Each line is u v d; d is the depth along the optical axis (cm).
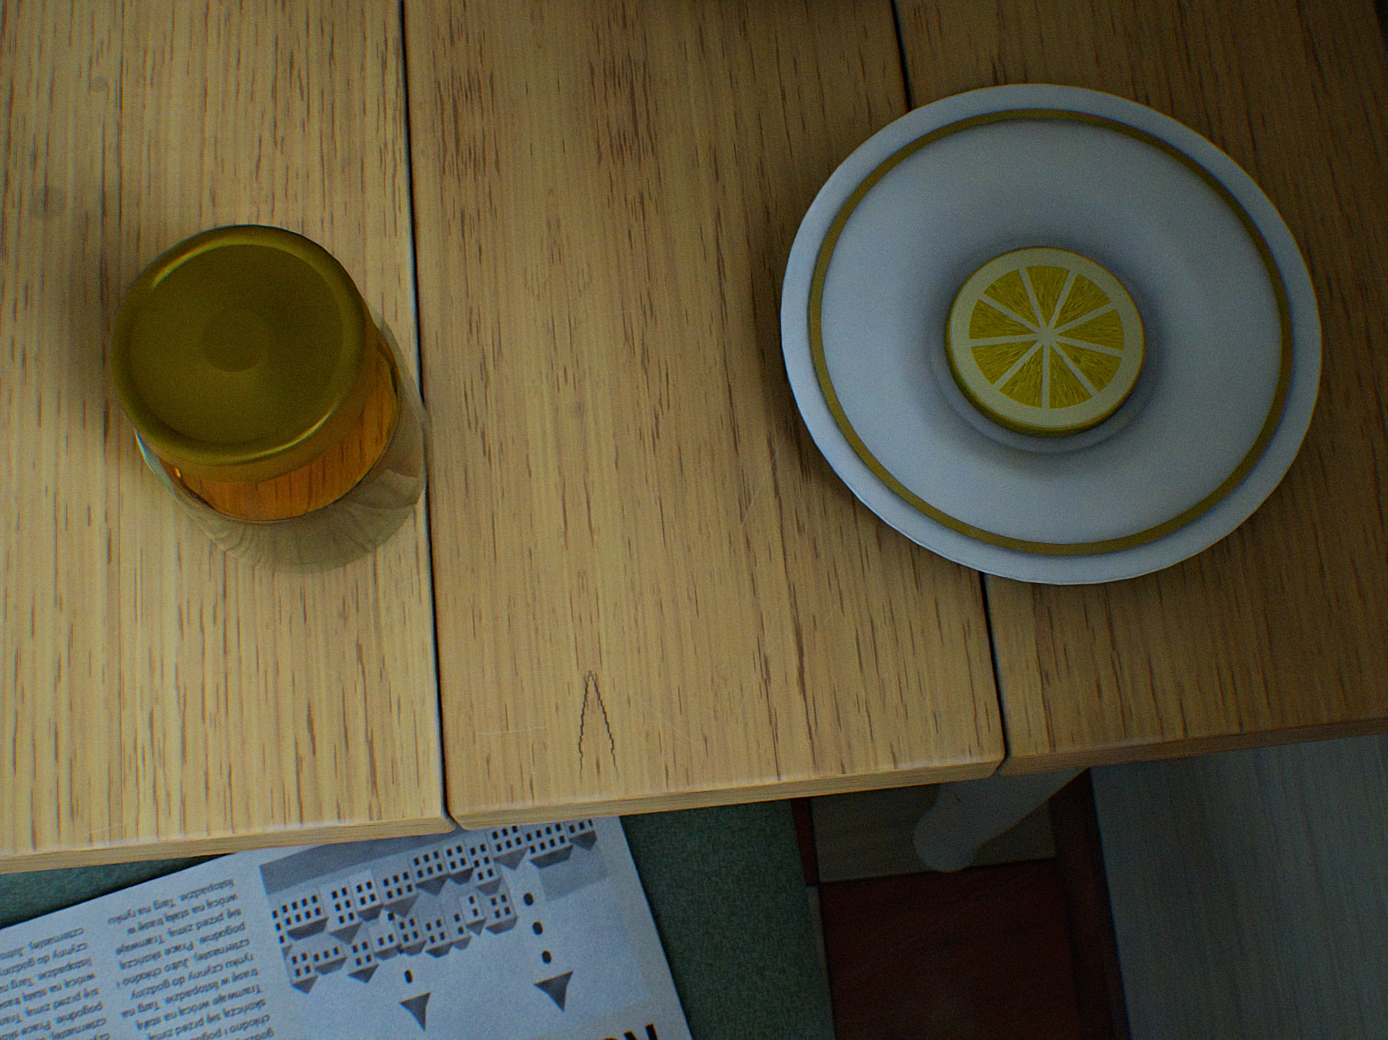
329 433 41.5
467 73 52.5
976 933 118.9
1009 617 47.7
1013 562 46.1
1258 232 48.7
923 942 118.8
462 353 49.9
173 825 46.2
